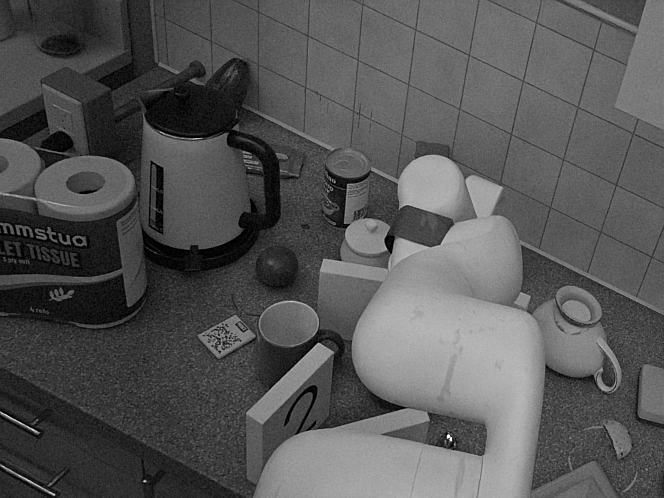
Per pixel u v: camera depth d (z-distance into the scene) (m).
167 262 1.184
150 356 1.082
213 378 1.086
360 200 1.334
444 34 1.291
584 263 1.441
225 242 1.218
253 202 1.309
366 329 0.562
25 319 1.066
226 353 1.114
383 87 1.383
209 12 1.420
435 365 0.559
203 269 1.206
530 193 1.400
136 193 1.032
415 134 1.414
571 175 1.353
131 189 1.019
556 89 1.278
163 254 1.184
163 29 1.475
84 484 1.203
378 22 1.319
